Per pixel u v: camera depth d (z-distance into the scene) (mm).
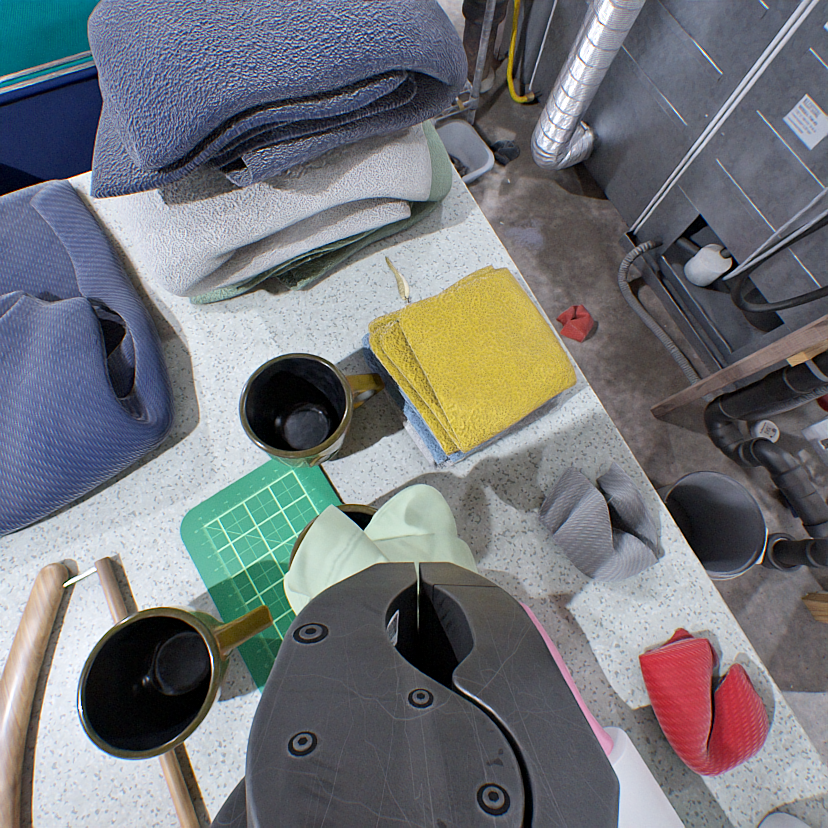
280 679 97
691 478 1166
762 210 1136
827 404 1032
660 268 1522
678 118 1233
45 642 381
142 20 313
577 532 402
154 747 302
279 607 398
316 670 100
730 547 1158
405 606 141
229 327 475
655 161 1358
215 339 470
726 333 1449
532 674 98
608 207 1624
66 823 353
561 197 1630
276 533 415
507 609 124
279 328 476
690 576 420
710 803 371
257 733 83
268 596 400
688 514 1321
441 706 90
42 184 507
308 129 338
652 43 1215
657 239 1450
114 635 320
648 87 1275
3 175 768
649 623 407
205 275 388
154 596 400
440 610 140
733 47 1044
